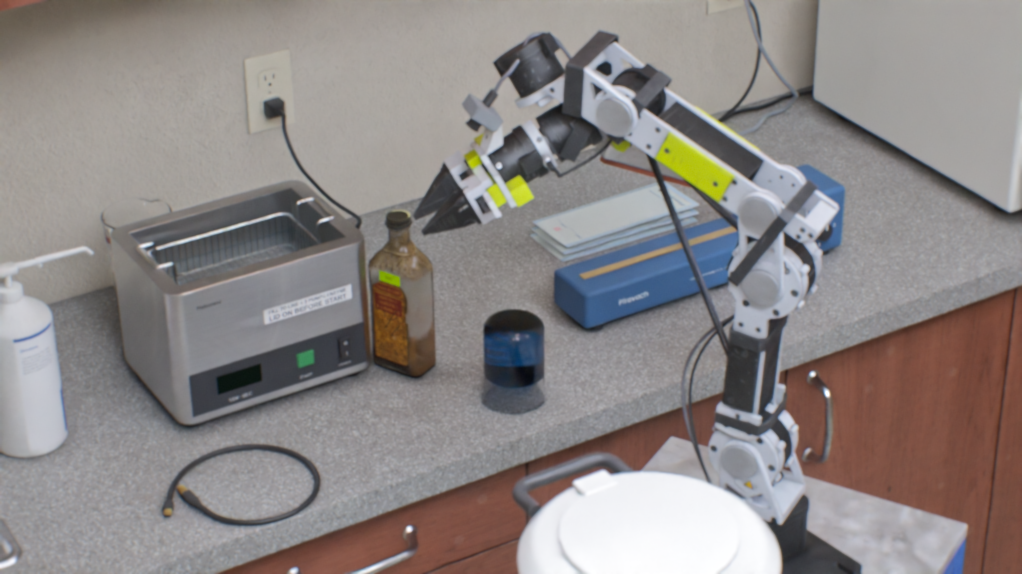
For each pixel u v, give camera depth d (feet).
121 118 9.457
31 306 8.396
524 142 7.612
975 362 10.216
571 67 7.425
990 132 10.082
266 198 9.133
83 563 7.994
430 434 8.706
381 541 8.699
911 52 10.429
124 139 9.510
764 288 7.446
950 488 10.529
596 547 5.378
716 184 7.369
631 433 9.193
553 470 5.767
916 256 9.924
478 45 10.304
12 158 9.262
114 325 9.478
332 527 8.352
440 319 9.488
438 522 8.820
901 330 9.835
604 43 7.543
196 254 9.068
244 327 8.629
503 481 8.916
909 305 9.587
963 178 10.343
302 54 9.807
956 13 10.066
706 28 11.012
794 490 8.026
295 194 9.154
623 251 9.583
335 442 8.664
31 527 8.193
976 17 9.951
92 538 8.127
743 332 7.613
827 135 11.027
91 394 8.995
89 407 8.910
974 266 9.837
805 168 9.953
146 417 8.839
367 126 10.164
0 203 9.323
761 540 5.434
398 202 10.450
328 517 8.320
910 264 9.860
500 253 9.997
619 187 10.557
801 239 7.323
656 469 8.645
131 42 9.325
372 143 10.221
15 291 8.337
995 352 10.263
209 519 8.223
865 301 9.577
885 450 10.141
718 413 7.792
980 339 10.162
